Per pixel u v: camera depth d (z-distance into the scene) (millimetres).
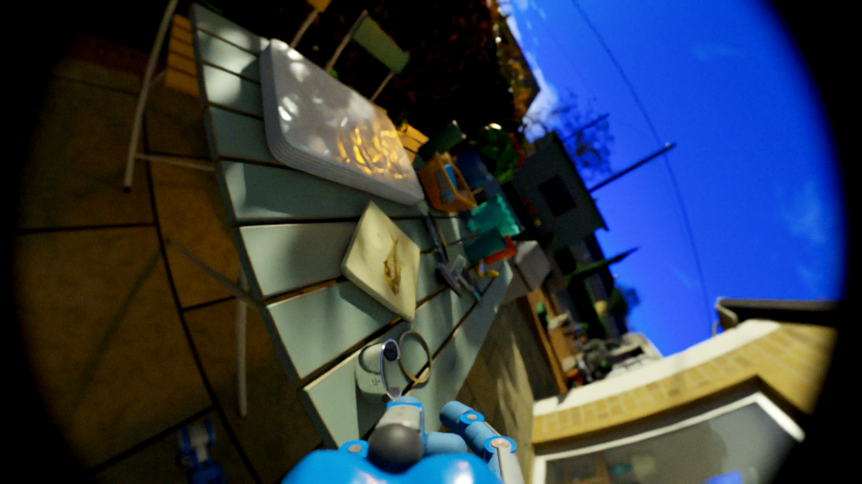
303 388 193
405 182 495
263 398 697
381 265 344
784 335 1328
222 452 525
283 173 283
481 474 57
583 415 2120
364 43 938
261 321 822
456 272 590
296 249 253
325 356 222
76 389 337
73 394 328
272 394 727
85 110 522
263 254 218
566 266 19386
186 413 507
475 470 58
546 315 5851
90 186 500
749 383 1302
